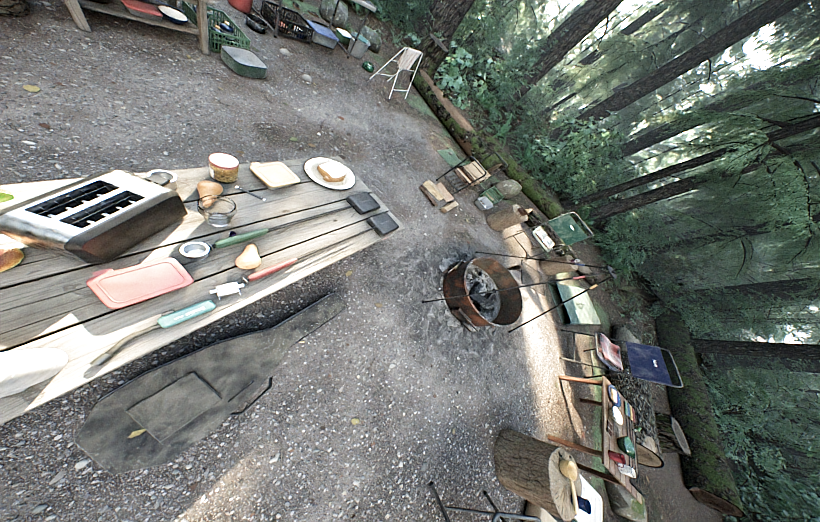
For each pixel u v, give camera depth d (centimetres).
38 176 108.0
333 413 128.3
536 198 489.5
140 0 167.4
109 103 138.2
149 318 59.2
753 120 437.6
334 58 314.5
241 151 171.5
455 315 208.2
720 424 395.7
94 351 52.1
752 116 425.4
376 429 136.6
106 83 142.6
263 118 197.7
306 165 109.1
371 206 117.1
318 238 96.6
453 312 208.1
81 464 81.1
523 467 155.2
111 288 54.6
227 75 198.2
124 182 56.0
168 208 63.1
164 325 58.4
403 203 250.5
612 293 496.0
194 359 99.8
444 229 271.0
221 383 101.0
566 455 159.4
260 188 92.7
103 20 160.0
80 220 51.5
